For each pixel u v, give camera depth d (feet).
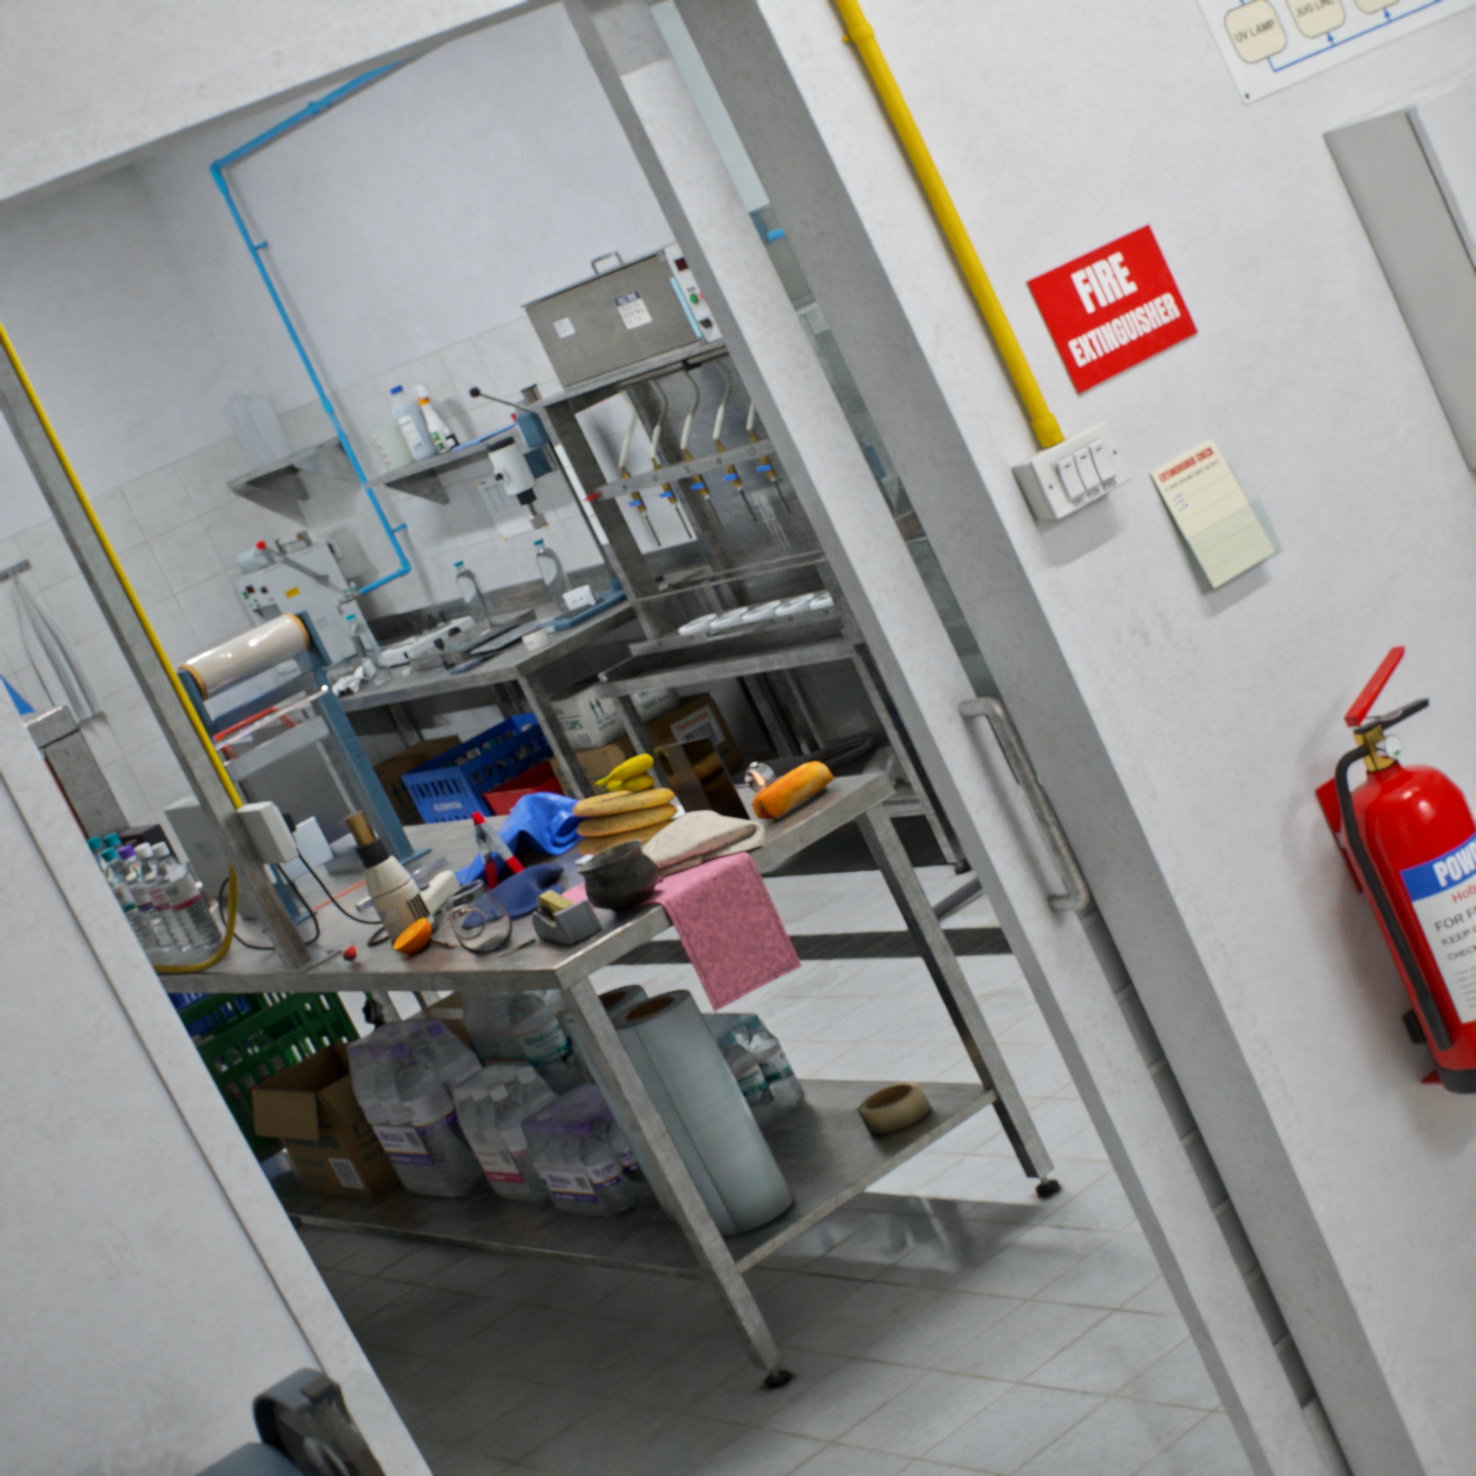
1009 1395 13.837
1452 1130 11.201
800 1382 15.011
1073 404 10.452
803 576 25.963
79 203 31.478
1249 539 10.778
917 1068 19.185
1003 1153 17.028
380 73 27.029
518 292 27.405
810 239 10.244
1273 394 10.993
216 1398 8.397
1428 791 10.530
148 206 31.923
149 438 31.735
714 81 10.210
